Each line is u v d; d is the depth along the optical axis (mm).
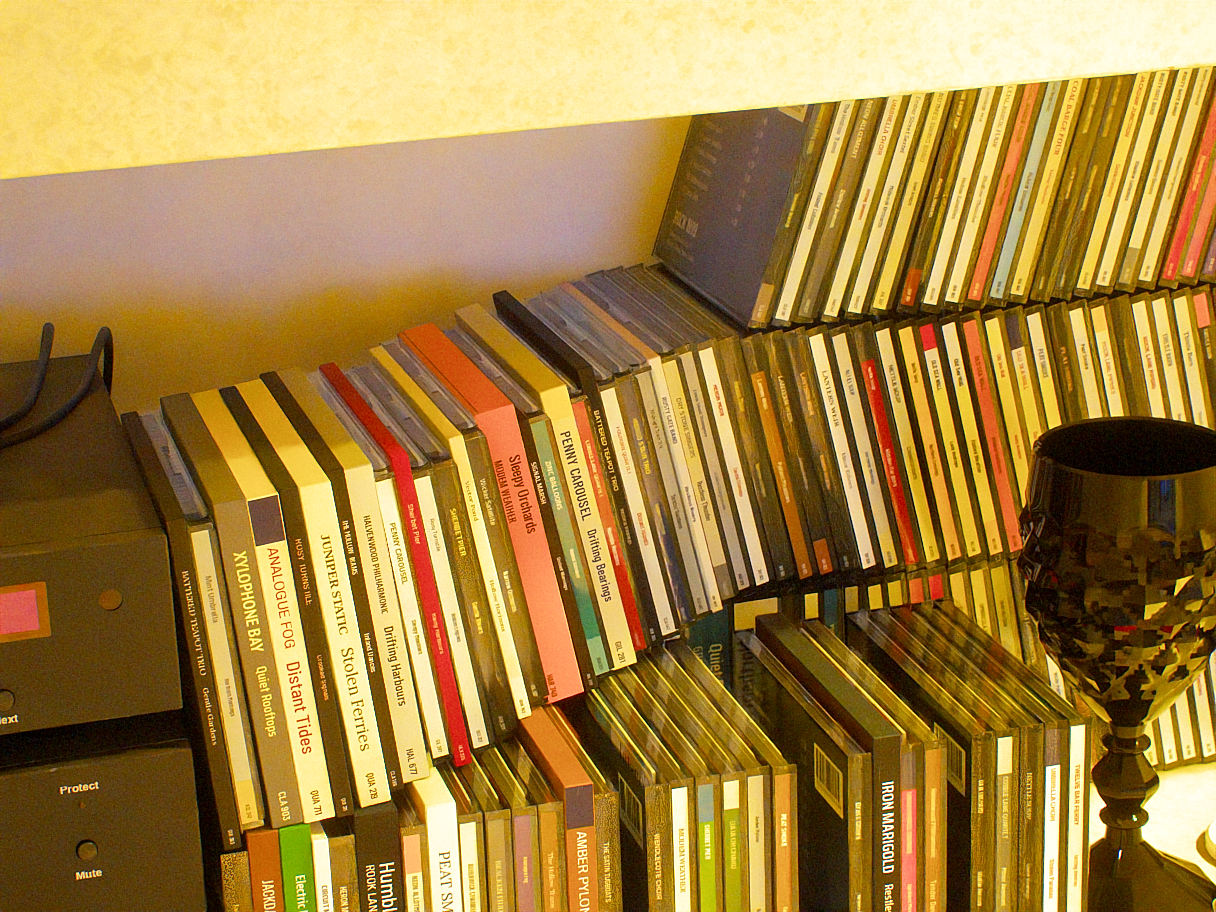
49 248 1234
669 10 934
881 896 1079
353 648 990
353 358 1291
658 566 1159
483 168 1281
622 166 1301
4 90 877
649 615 1163
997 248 1207
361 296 1283
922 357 1212
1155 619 1105
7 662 948
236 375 1277
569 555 1109
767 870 1064
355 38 905
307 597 974
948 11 963
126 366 1260
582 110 935
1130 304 1235
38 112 883
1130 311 1235
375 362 1160
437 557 1035
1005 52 974
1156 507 1090
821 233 1182
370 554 1001
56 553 942
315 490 967
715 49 943
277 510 962
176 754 980
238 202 1252
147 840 987
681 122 1303
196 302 1261
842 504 1224
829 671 1121
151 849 988
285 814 998
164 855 990
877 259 1192
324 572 978
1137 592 1100
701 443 1181
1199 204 1229
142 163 898
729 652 1231
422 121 920
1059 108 1195
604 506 1129
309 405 1065
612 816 1035
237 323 1269
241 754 986
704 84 945
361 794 1009
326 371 1125
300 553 969
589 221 1304
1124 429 1167
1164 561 1097
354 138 915
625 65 935
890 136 1176
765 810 1055
